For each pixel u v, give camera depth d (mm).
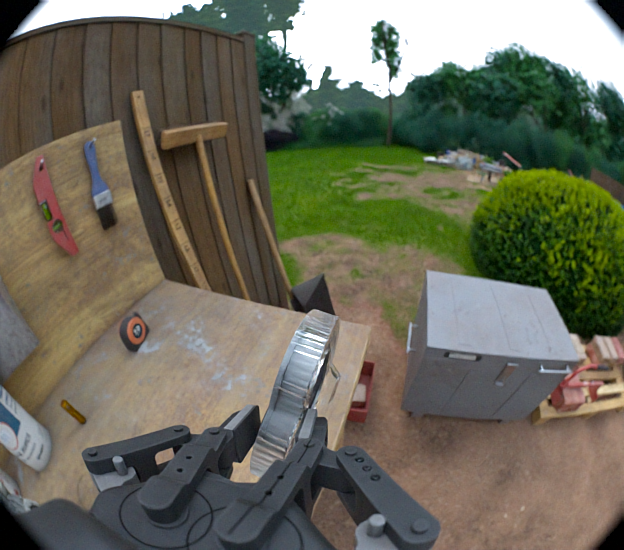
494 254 1799
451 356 746
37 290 270
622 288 769
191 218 830
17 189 179
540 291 904
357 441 989
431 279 1076
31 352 240
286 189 5068
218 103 799
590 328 1043
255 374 385
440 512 605
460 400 864
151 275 612
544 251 1319
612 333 897
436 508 628
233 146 963
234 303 551
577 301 1112
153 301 572
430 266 2225
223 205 988
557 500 353
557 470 503
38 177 219
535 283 1426
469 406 869
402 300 1846
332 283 2103
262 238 1344
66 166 293
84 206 371
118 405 303
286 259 2508
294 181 5883
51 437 186
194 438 91
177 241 685
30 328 223
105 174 406
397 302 1832
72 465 165
